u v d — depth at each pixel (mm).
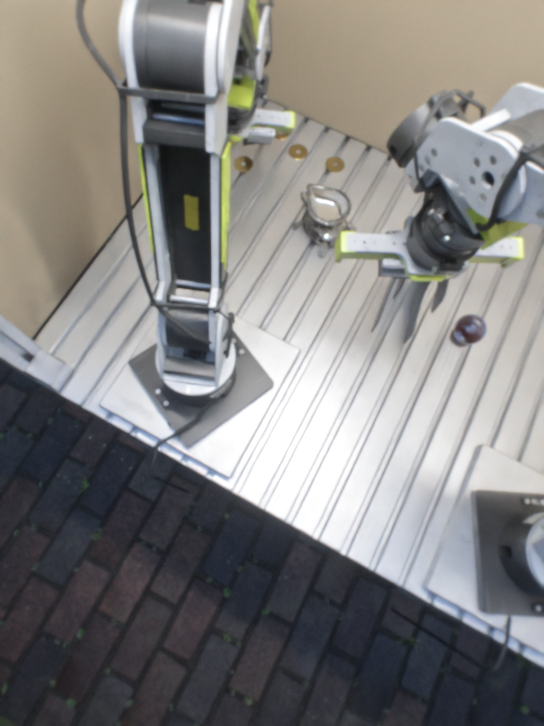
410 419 653
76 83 520
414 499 620
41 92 483
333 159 783
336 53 683
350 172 778
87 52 513
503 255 477
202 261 480
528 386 675
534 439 651
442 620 1405
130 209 374
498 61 587
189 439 601
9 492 1464
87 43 319
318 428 645
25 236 560
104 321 680
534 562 507
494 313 708
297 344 681
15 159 494
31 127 493
